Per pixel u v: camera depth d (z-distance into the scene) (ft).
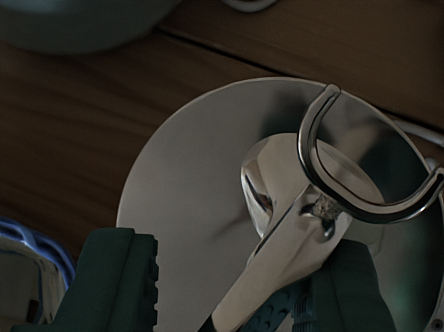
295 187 0.788
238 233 0.834
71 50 1.409
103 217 1.586
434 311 0.801
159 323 0.861
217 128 0.827
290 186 0.791
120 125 1.588
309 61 1.585
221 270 0.842
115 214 1.586
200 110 0.829
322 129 0.806
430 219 0.793
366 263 0.497
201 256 0.844
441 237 0.793
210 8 1.589
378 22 1.584
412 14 1.584
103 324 0.415
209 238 0.841
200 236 0.842
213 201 0.836
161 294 0.857
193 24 1.589
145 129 1.587
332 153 0.802
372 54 1.584
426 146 1.579
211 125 0.828
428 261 0.798
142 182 0.849
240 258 0.836
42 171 1.589
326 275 0.480
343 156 0.803
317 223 0.492
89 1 1.260
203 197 0.837
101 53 1.535
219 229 0.838
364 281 0.475
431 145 1.579
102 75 1.590
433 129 1.606
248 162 0.822
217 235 0.839
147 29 1.429
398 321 0.810
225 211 0.834
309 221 0.492
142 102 1.588
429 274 0.799
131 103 1.589
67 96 1.591
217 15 1.589
